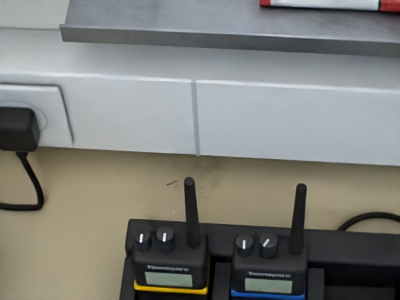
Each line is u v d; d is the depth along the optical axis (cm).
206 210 93.7
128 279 84.3
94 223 93.4
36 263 91.3
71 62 81.6
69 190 95.4
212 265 85.6
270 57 81.1
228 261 84.7
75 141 89.1
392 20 72.8
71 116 85.8
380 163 87.6
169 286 80.1
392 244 83.8
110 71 80.9
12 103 83.8
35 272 90.8
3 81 82.4
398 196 93.7
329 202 93.7
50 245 92.3
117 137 87.9
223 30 72.9
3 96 83.1
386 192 94.0
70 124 86.9
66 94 83.1
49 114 84.7
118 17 73.9
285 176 95.4
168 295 81.6
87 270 90.8
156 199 94.5
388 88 79.0
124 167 96.6
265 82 79.8
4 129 82.9
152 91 81.7
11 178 96.4
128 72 80.8
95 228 93.1
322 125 83.6
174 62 81.2
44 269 91.0
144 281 79.7
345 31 72.4
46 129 86.7
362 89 79.1
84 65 81.4
